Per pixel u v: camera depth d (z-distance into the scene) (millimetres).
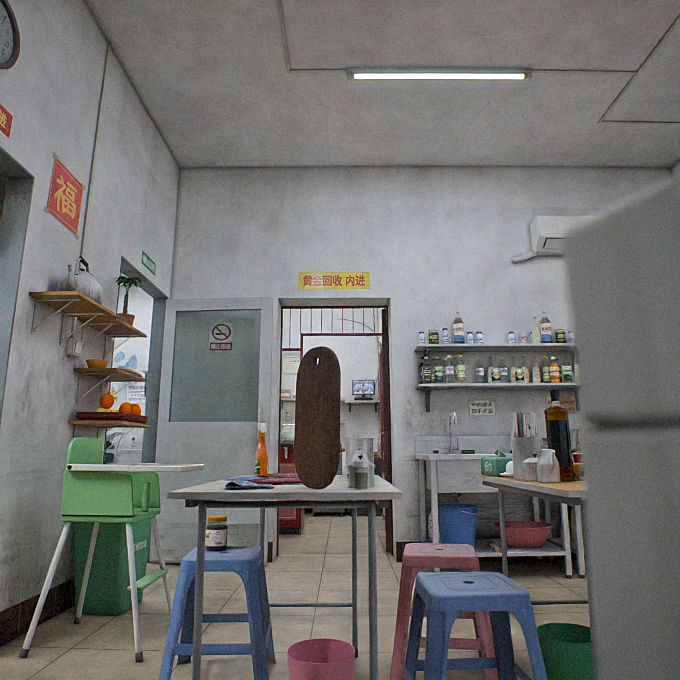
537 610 2620
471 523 3420
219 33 3066
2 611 2102
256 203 4483
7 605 2137
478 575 1544
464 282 4312
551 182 4504
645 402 204
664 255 201
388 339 4463
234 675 1867
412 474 3982
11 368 2204
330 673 1449
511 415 4072
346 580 3301
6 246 2282
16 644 2117
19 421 2256
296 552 4238
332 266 4352
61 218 2604
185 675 1861
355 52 3228
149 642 2187
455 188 4498
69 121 2675
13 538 2194
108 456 7077
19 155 2251
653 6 2838
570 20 2957
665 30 3006
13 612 2176
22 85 2260
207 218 4456
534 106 3735
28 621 2281
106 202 3122
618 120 3877
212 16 2940
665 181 204
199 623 1288
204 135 4086
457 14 2931
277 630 2359
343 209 4463
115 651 2077
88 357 2899
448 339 4019
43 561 2418
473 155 4377
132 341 7594
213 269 4355
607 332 224
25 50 2274
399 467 3994
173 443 3937
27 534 2297
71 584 2669
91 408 2929
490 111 3798
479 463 3450
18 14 2213
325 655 1635
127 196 3434
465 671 1894
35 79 2359
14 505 2208
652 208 207
